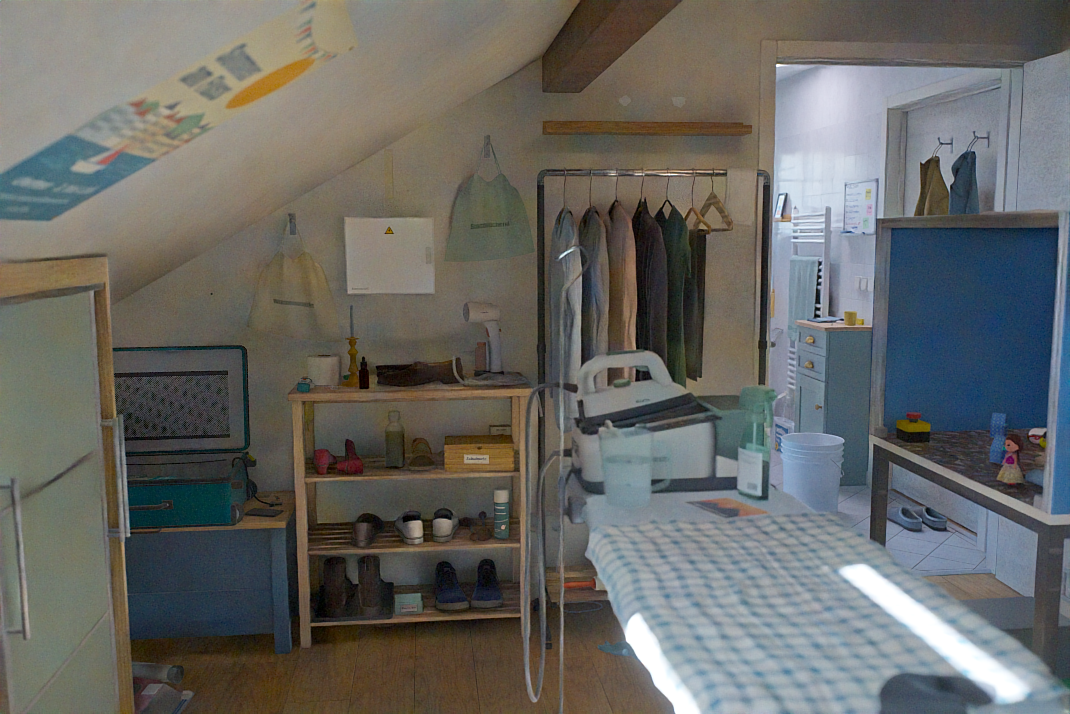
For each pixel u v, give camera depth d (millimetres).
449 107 3360
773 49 3535
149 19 998
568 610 3603
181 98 1331
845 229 5568
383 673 3091
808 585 1389
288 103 1790
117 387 3407
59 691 1939
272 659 3196
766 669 1122
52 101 1070
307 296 3436
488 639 3348
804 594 1350
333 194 3441
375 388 3205
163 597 3176
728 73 3542
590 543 1647
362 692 2963
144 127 1363
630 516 1747
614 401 2022
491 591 3415
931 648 1172
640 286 3249
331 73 1748
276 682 3031
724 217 3171
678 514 1757
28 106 1043
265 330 3441
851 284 5523
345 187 3442
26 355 1812
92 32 946
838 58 3580
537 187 3244
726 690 1061
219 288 3437
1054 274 2888
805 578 1421
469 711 2842
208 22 1109
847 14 3563
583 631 3411
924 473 2584
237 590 3201
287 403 3514
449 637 3366
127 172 1577
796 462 4729
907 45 3588
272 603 3218
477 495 3633
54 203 1500
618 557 1503
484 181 3469
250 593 3206
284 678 3058
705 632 1223
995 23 3629
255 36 1255
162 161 1665
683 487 1951
